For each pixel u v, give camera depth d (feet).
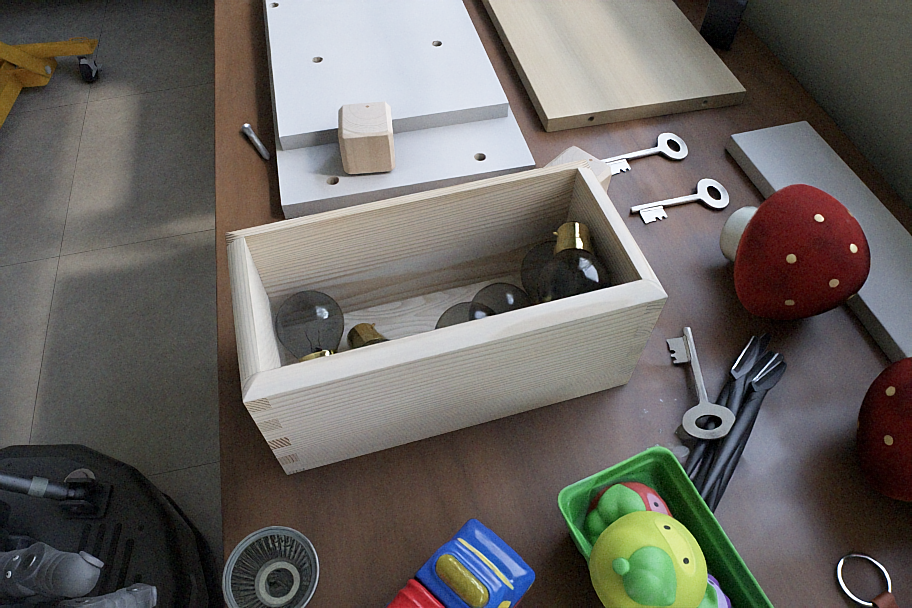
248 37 2.284
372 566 1.230
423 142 1.870
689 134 1.978
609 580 0.910
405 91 1.927
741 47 2.263
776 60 2.219
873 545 1.250
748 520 1.282
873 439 1.212
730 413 1.364
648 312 1.215
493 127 1.910
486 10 2.391
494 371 1.226
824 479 1.331
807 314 1.436
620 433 1.394
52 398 4.116
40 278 4.697
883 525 1.273
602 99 1.993
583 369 1.335
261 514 1.287
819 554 1.241
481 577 0.980
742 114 2.039
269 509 1.293
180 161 5.443
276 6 2.235
